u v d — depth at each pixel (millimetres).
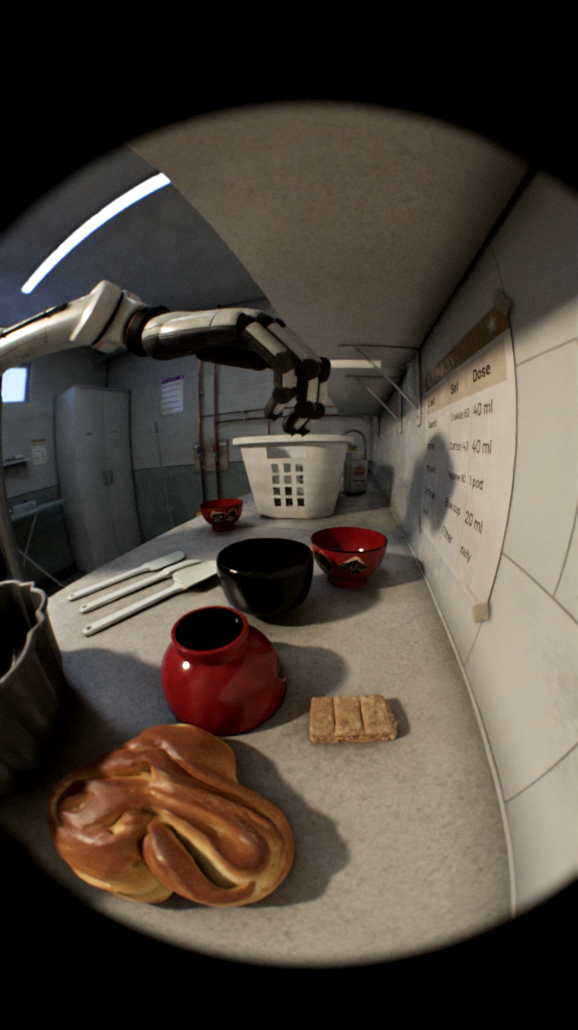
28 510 1426
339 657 256
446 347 273
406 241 132
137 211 441
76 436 1774
